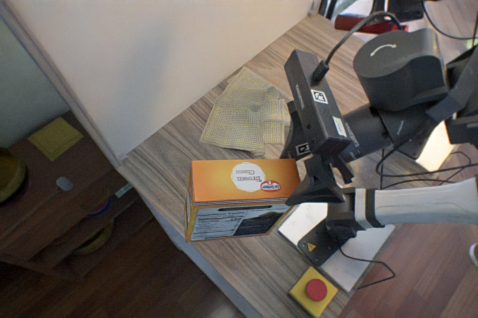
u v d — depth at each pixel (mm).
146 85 723
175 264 1540
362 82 307
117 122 729
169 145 845
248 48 952
